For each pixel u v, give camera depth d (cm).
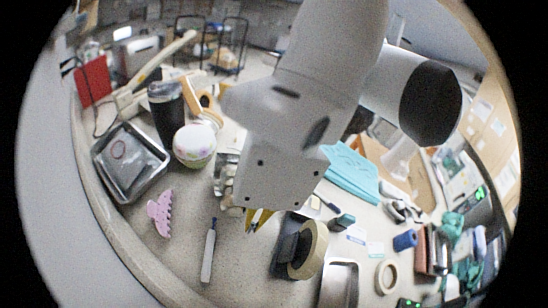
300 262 20.5
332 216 38.1
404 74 9.1
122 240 13.3
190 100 33.5
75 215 7.0
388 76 10.6
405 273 29.1
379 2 5.4
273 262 26.3
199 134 33.0
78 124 22.5
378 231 38.0
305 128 7.6
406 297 23.0
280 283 25.1
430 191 79.2
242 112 8.8
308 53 9.7
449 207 57.7
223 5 399.0
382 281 25.8
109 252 9.9
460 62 66.3
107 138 30.2
